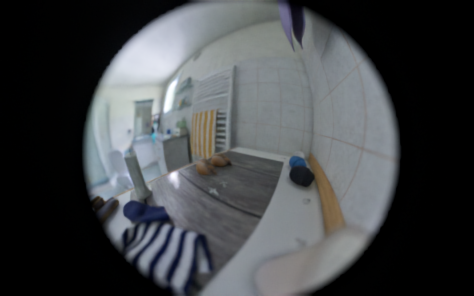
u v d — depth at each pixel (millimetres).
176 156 820
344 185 70
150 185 145
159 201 115
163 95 1617
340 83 52
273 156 476
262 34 237
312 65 154
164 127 1597
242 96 579
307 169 214
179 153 852
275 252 55
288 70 355
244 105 591
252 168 337
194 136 799
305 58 185
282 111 485
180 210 121
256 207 163
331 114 151
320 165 244
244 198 190
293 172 236
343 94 59
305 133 446
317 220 88
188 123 952
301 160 298
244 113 606
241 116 622
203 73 701
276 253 52
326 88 133
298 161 297
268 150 589
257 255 55
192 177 247
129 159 65
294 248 51
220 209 152
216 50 525
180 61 734
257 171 317
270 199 185
